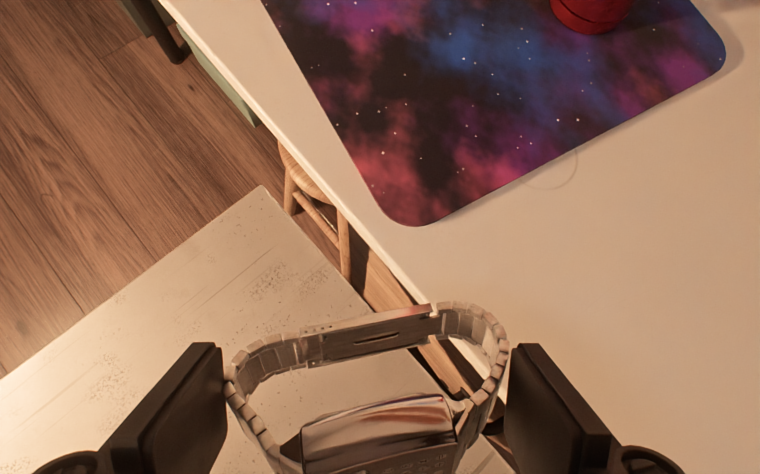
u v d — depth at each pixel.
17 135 1.063
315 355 0.141
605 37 0.348
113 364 0.280
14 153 1.050
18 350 0.935
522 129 0.319
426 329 0.142
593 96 0.332
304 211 1.071
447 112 0.318
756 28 0.370
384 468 0.095
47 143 1.064
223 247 0.306
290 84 0.319
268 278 0.303
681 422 0.276
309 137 0.308
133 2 0.943
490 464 0.283
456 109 0.319
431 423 0.095
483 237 0.299
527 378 0.107
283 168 1.097
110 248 1.008
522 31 0.343
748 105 0.347
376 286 0.598
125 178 1.056
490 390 0.111
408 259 0.290
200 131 1.105
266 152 1.104
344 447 0.091
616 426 0.272
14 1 1.162
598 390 0.277
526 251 0.299
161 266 0.299
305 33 0.326
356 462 0.091
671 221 0.314
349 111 0.312
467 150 0.311
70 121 1.084
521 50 0.338
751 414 0.281
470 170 0.307
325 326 0.131
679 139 0.333
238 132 1.113
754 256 0.312
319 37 0.326
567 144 0.319
